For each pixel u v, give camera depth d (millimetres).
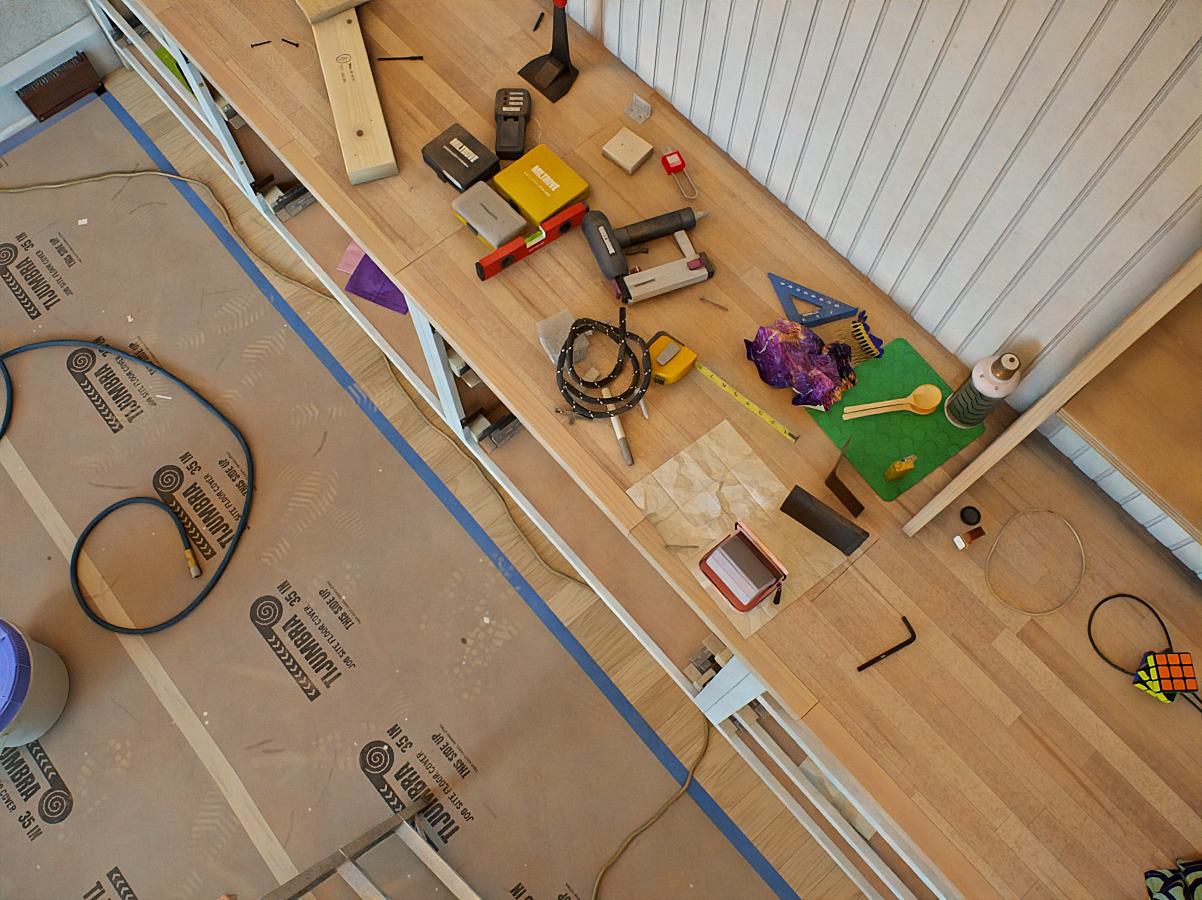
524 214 1667
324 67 1759
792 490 1399
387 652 2306
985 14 1113
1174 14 936
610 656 2305
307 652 2305
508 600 2355
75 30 2794
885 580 1443
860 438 1526
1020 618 1422
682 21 1589
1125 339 868
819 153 1526
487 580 2373
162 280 2689
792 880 2122
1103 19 1002
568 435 1529
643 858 2138
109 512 2426
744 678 1601
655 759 2217
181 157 2848
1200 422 994
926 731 1362
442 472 2478
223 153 2668
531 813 2172
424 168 1721
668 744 2230
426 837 2152
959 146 1280
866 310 1616
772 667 1395
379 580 2372
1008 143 1210
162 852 2136
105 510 2421
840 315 1594
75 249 2727
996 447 1137
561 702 2264
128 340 2618
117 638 2315
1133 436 988
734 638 1410
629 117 1765
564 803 2181
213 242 2736
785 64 1452
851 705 1375
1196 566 1435
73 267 2704
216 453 2495
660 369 1533
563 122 1760
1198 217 1060
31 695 2095
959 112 1241
